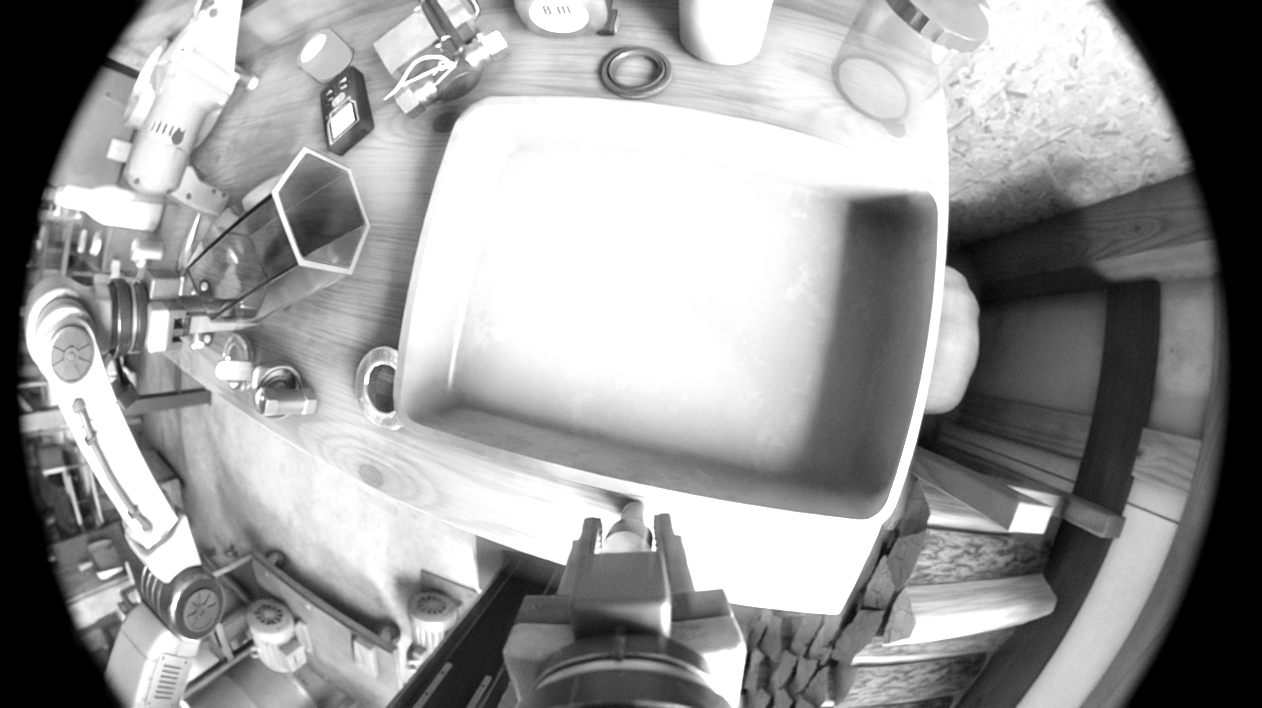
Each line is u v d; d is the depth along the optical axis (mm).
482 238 293
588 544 215
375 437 319
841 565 278
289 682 1100
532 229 288
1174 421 220
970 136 445
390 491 320
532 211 288
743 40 227
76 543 724
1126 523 283
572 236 285
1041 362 627
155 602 153
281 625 1035
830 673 561
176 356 372
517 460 240
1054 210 466
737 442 280
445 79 254
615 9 260
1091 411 442
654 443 287
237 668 961
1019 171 442
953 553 456
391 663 1111
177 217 365
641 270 281
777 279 270
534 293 291
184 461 1535
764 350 274
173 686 130
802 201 264
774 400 275
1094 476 387
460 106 293
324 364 323
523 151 286
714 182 271
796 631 790
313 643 1178
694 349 280
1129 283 337
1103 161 263
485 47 254
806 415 273
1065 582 373
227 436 1423
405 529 1284
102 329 126
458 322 296
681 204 275
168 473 1457
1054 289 565
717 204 272
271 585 1186
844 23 242
